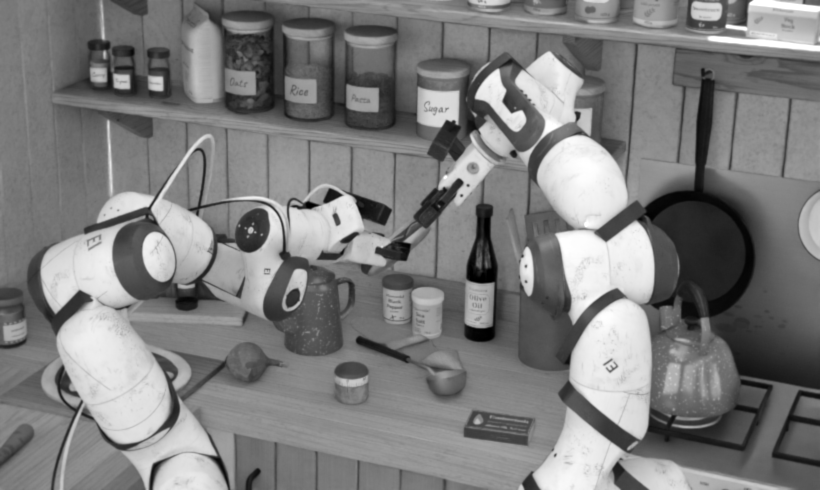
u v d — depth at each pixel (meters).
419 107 3.028
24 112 3.208
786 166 2.957
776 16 2.689
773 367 3.088
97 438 2.764
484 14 2.852
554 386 2.984
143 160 3.489
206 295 3.266
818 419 2.830
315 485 2.868
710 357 2.748
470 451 2.743
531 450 2.751
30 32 3.188
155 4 3.353
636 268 2.201
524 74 2.516
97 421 2.214
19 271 3.274
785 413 2.847
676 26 2.789
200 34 3.185
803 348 3.054
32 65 3.210
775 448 2.681
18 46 3.158
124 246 2.156
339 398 2.898
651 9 2.765
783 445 2.737
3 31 3.108
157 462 2.262
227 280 2.561
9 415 2.839
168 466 2.253
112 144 3.506
